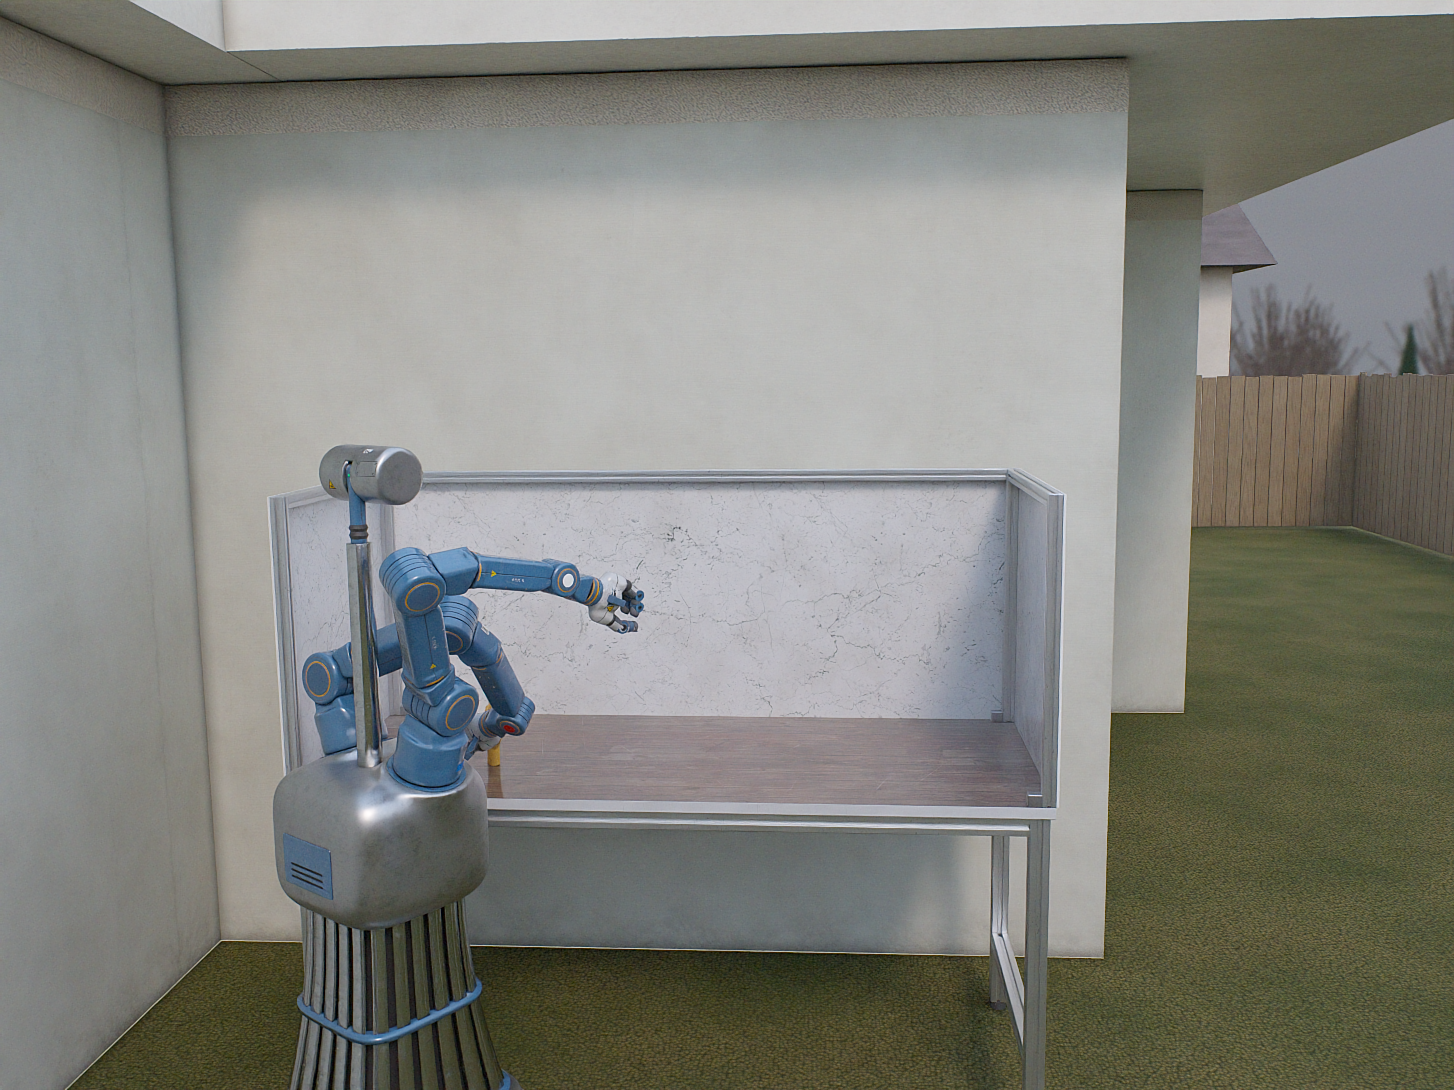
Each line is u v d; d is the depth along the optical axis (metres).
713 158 3.623
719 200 3.637
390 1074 2.585
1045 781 2.791
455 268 3.715
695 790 2.942
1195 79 3.804
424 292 3.731
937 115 3.565
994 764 3.106
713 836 3.893
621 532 3.520
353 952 2.560
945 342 3.647
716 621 3.531
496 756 3.140
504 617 3.581
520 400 3.754
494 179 3.673
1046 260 3.597
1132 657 6.536
